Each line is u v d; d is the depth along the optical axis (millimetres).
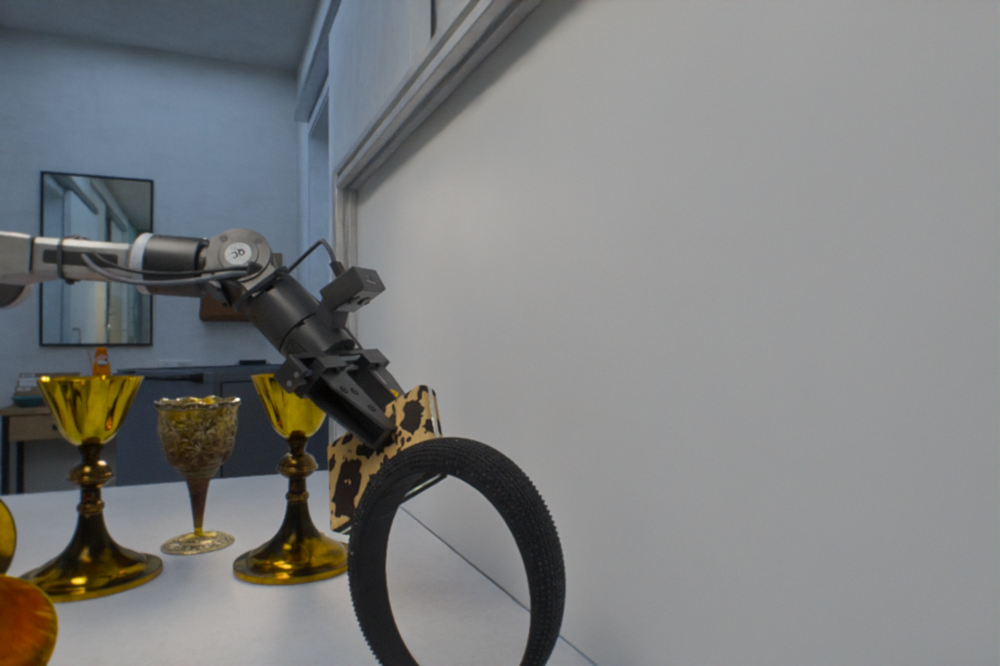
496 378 650
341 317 606
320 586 644
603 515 475
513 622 559
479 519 688
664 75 414
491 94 663
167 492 1062
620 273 457
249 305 602
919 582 265
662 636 414
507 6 587
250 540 798
